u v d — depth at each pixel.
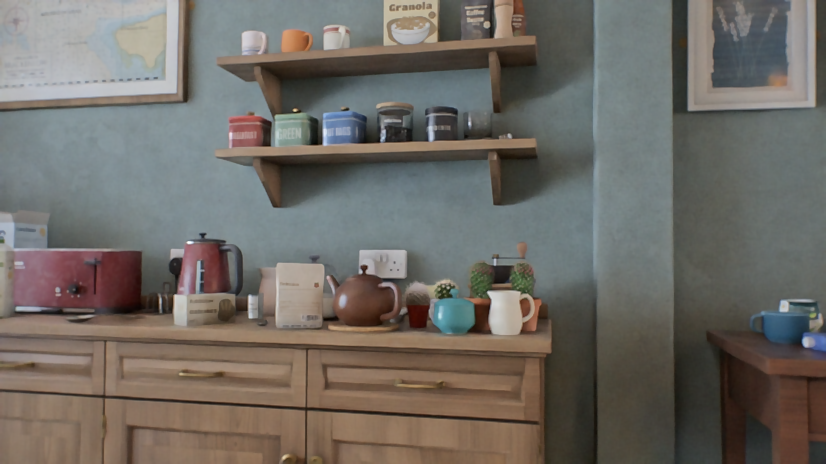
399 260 2.000
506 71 1.980
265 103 2.150
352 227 2.071
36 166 2.336
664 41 1.769
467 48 1.806
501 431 1.440
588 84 1.926
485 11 1.870
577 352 1.910
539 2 1.965
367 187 2.065
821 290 1.775
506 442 1.437
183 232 2.200
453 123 1.883
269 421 1.560
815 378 1.313
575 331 1.913
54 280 1.943
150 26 2.241
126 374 1.652
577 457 1.901
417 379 1.487
